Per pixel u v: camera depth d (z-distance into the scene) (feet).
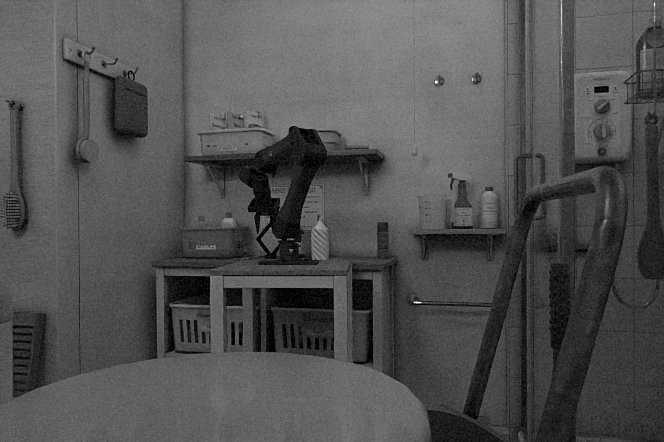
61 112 5.538
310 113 7.522
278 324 6.443
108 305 6.259
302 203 5.299
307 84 7.530
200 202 7.952
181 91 7.925
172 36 7.685
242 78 7.774
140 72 6.911
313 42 7.505
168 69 7.575
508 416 6.856
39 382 5.532
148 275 7.063
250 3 7.736
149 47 7.114
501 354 6.905
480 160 6.955
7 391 0.587
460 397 7.037
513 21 6.818
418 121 7.150
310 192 7.519
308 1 7.519
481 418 6.732
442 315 7.088
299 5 7.552
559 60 4.039
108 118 6.277
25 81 5.552
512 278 2.252
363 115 7.334
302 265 5.222
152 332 7.147
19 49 5.569
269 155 5.513
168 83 7.573
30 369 5.306
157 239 7.277
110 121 6.313
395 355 7.246
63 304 5.551
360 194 7.352
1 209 5.638
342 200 7.415
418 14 7.141
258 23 7.707
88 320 5.922
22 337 5.482
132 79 6.651
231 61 7.815
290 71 7.591
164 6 7.481
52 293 5.486
